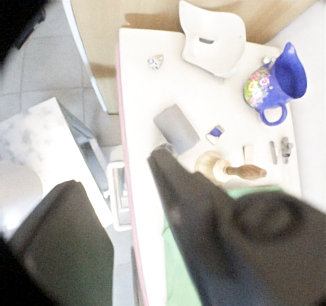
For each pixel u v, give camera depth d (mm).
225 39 378
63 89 1086
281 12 405
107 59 541
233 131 420
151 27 428
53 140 456
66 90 1092
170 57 382
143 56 363
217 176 337
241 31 355
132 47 357
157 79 369
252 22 443
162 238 349
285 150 452
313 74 423
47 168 446
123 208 577
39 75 1038
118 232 1135
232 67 351
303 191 489
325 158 419
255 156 435
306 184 478
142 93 357
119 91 381
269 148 451
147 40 368
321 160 430
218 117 410
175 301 334
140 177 345
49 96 1055
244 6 384
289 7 385
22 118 431
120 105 380
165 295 341
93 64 555
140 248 337
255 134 440
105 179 1136
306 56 433
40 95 1036
